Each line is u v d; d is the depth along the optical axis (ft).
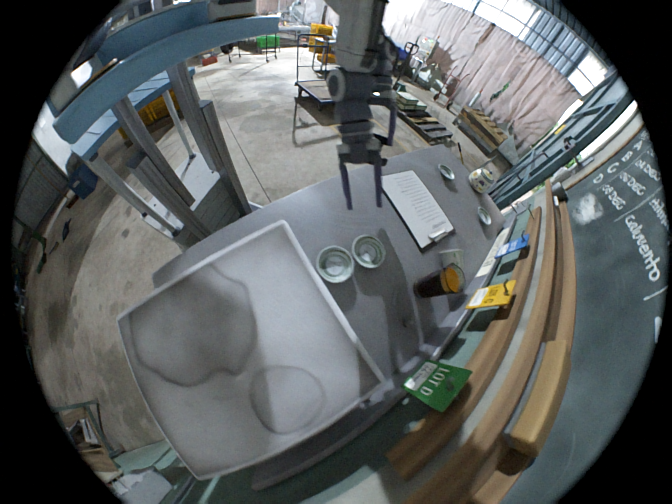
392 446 0.663
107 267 2.858
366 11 0.367
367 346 1.311
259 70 8.474
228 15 0.513
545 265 0.624
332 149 6.130
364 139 0.906
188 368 0.530
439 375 0.814
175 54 0.369
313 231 1.574
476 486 0.181
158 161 1.094
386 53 0.836
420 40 10.003
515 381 0.341
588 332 0.291
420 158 2.386
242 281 0.729
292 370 0.641
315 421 0.571
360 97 0.790
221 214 2.998
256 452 0.454
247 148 5.409
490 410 0.325
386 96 1.096
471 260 1.876
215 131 1.629
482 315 1.236
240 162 5.126
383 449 0.671
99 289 2.551
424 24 8.431
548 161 2.126
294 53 11.254
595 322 0.278
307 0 10.070
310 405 0.597
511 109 8.418
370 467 0.577
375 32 0.472
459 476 0.193
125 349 0.444
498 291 1.060
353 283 1.479
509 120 9.267
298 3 12.032
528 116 7.585
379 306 1.451
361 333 1.341
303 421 0.562
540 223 1.442
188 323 0.602
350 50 0.542
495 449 0.242
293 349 0.675
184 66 0.769
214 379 0.547
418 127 7.939
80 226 2.701
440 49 9.406
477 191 2.439
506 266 1.526
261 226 1.489
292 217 1.582
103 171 0.736
